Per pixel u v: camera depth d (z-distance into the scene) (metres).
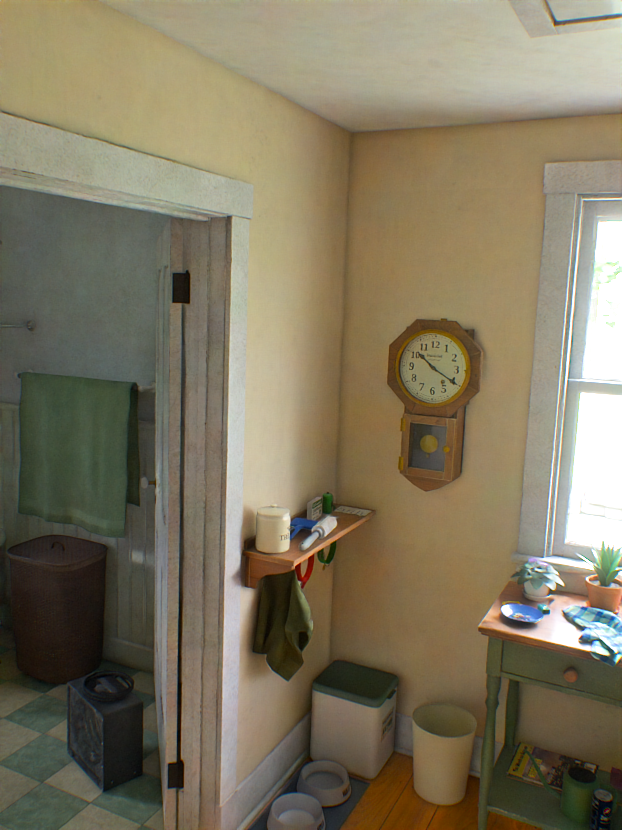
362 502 3.005
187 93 1.939
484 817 2.449
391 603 3.000
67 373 3.624
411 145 2.748
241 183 2.165
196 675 2.381
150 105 1.817
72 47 1.581
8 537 3.926
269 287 2.410
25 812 2.607
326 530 2.546
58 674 3.414
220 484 2.268
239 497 2.338
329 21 1.710
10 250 3.696
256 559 2.423
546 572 2.647
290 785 2.798
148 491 3.472
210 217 2.174
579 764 2.657
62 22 1.550
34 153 1.492
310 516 2.742
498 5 1.583
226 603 2.331
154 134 1.840
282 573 2.505
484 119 2.569
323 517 2.810
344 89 2.263
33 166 1.493
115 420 3.376
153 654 3.565
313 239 2.650
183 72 1.916
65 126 1.585
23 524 3.865
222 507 2.280
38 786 2.745
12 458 3.844
